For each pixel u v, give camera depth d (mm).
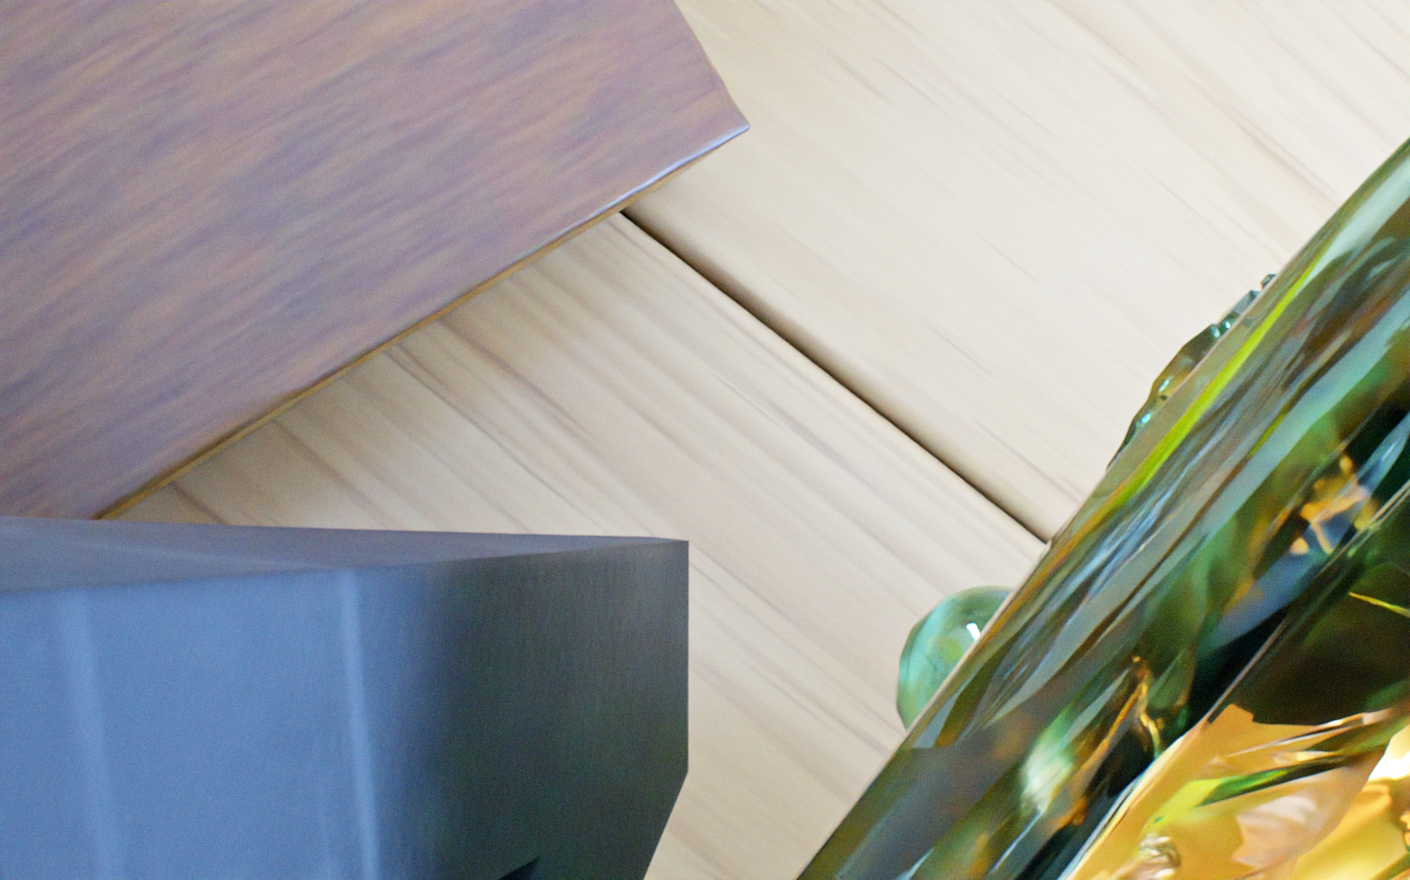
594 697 62
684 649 74
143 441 171
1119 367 220
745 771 201
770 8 223
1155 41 232
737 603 205
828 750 203
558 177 186
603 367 209
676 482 207
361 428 203
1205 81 232
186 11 175
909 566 209
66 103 171
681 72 191
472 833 52
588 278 211
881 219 219
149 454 171
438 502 202
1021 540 213
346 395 203
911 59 225
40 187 169
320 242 178
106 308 171
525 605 55
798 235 217
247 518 198
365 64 181
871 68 224
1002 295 219
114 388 171
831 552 208
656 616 69
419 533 60
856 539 209
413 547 52
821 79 222
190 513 197
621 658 65
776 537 208
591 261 212
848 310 216
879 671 206
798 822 200
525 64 186
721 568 206
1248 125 231
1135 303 222
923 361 216
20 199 169
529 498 204
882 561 209
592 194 187
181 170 174
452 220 183
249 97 177
